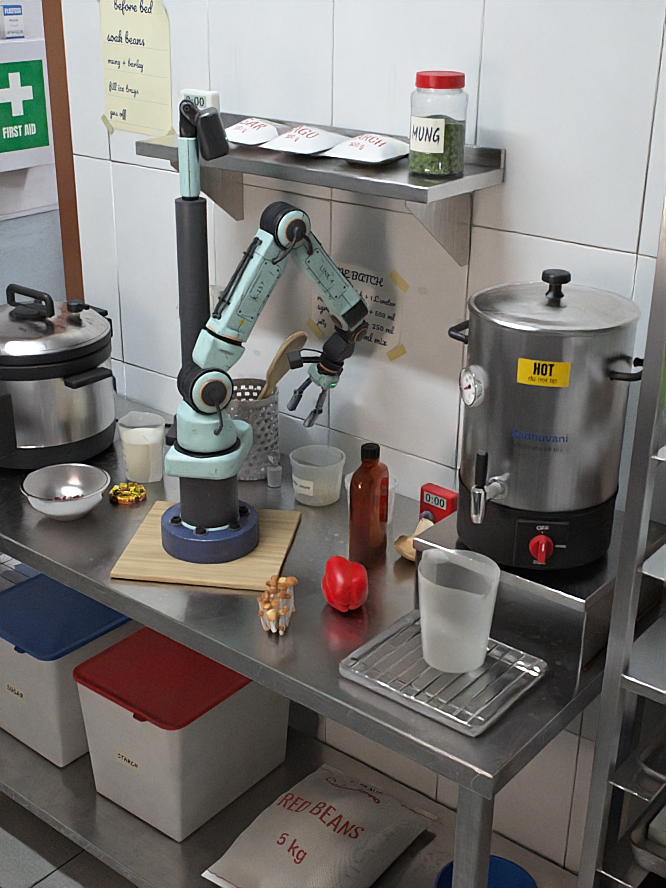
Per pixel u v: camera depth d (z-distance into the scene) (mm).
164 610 1870
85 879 2453
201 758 2269
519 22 1809
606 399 1624
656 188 1752
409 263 2085
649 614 1869
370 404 2248
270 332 2359
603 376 1605
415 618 1840
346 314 2023
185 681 2296
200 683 2290
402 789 2461
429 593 1639
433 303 2079
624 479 1943
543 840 2316
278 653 1761
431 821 2339
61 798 2428
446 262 2034
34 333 2254
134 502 2218
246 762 2410
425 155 1811
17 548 2078
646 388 1420
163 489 2274
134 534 2104
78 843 2342
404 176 1826
